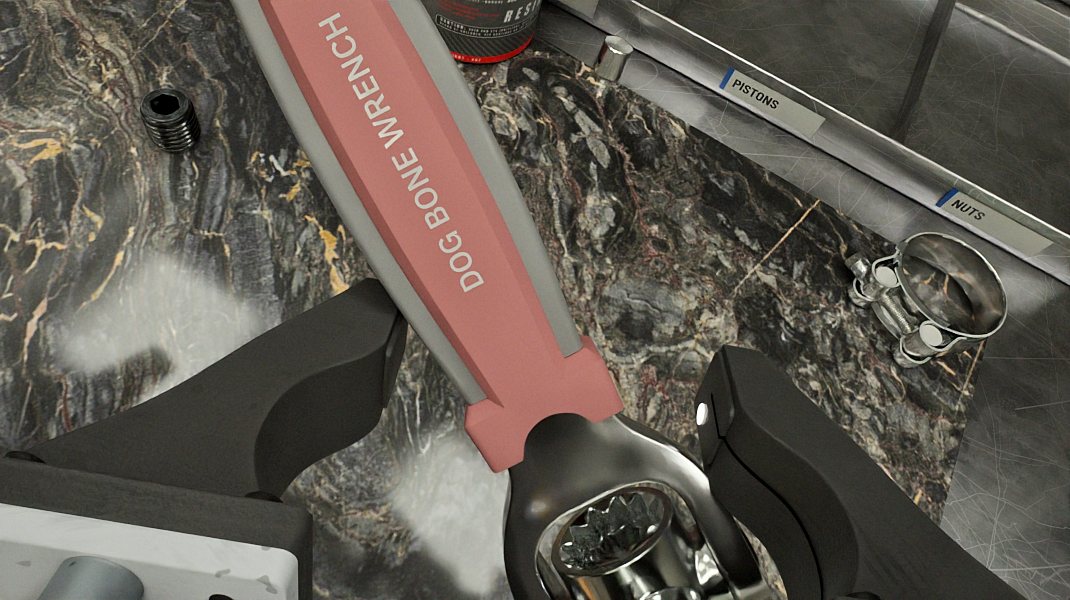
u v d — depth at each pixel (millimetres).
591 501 145
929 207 414
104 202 315
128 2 368
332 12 118
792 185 400
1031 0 487
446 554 276
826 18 476
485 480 292
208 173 332
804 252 380
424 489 285
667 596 139
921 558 110
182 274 307
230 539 81
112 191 318
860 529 113
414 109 122
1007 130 459
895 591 104
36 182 313
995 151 448
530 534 145
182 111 318
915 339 343
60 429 269
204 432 104
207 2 378
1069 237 386
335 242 328
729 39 447
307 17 118
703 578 146
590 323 335
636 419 317
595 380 136
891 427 341
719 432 140
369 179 124
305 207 333
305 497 275
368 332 130
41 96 333
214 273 310
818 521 123
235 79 359
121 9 365
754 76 403
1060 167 453
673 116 407
